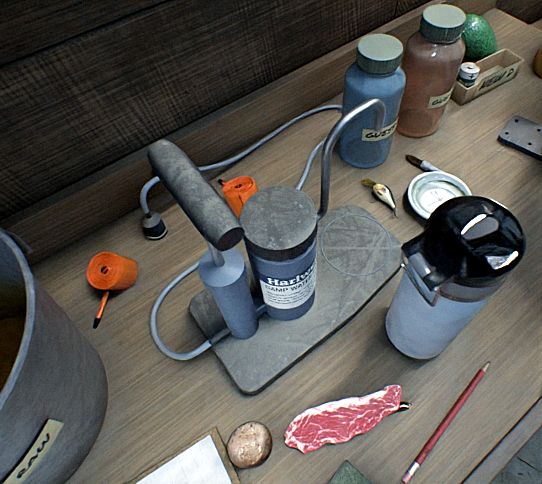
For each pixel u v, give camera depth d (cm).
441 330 42.3
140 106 58.5
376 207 66.2
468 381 51.2
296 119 77.2
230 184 64.3
